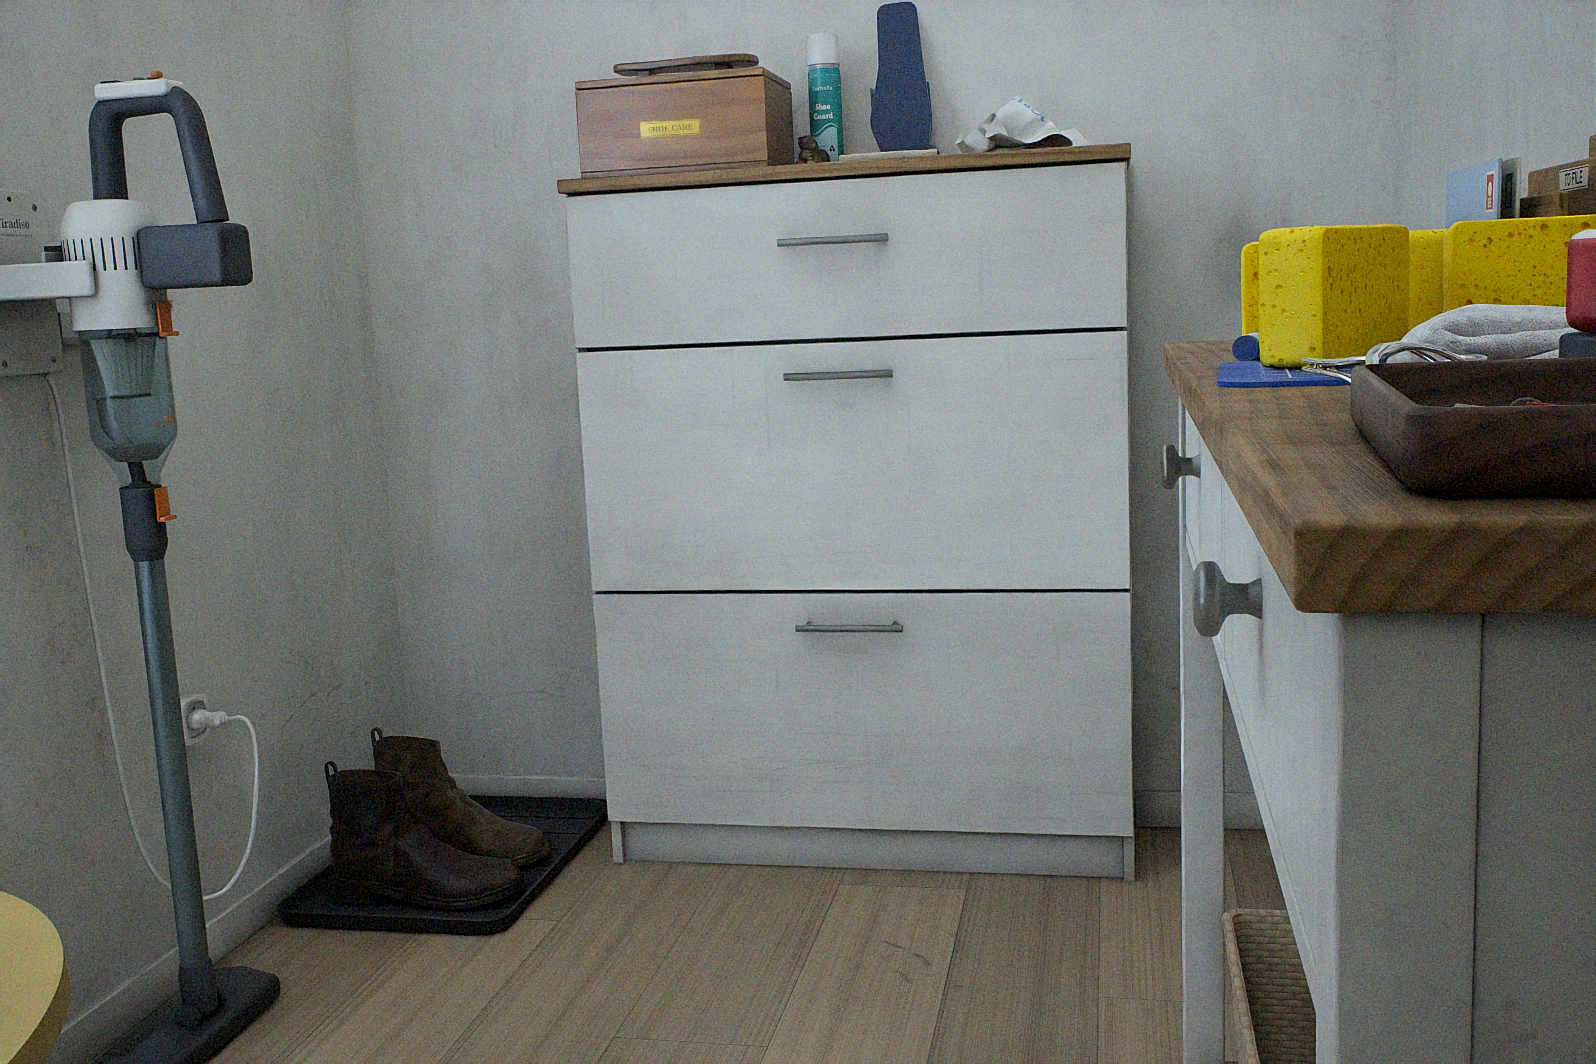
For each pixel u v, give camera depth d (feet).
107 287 5.344
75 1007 5.888
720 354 7.096
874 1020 5.941
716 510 7.228
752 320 7.038
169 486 6.518
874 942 6.641
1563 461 1.247
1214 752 4.228
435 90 8.027
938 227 6.791
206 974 5.893
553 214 8.006
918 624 7.115
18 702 5.604
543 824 8.269
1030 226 6.708
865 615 7.161
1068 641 6.981
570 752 8.504
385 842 7.214
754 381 7.084
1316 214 7.225
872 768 7.280
